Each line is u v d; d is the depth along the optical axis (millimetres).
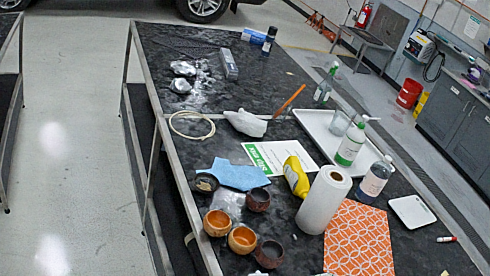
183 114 1569
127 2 5118
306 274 1062
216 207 1189
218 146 1462
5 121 1862
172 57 2013
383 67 5427
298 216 1221
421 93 4861
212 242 1066
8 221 1679
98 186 2142
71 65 3199
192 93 1745
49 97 2701
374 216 1376
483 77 3891
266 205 1198
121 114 2670
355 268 1122
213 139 1491
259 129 1547
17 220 1714
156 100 1605
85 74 3139
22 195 1864
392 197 1520
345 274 1091
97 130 2566
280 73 2259
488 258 2715
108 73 3266
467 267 1261
